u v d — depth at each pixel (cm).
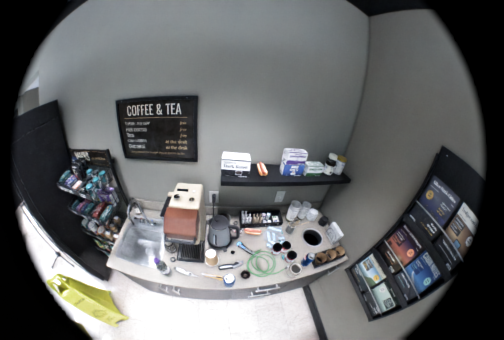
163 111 68.0
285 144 89.9
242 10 47.9
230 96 71.5
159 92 63.4
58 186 40.4
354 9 43.7
